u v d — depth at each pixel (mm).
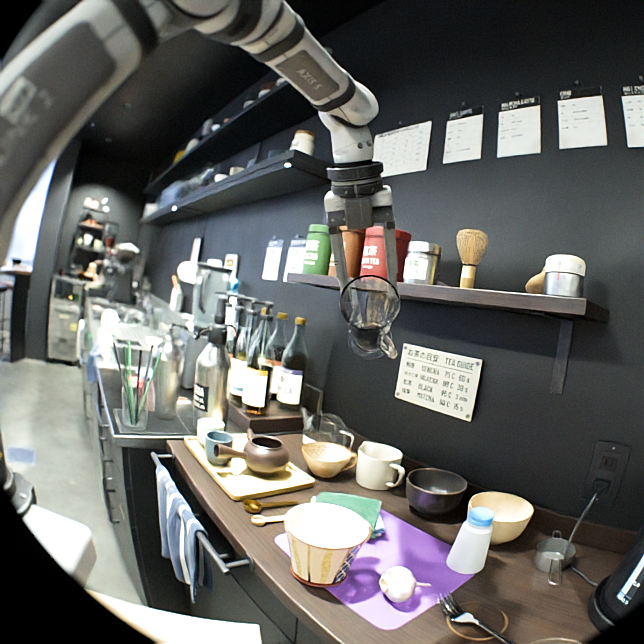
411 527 569
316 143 1326
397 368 895
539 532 544
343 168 432
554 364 630
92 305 2548
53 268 3008
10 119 92
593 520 492
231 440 687
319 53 314
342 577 386
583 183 638
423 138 952
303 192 1324
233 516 508
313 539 445
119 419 723
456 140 873
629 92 566
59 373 2690
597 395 558
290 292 1275
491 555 479
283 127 1510
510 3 797
